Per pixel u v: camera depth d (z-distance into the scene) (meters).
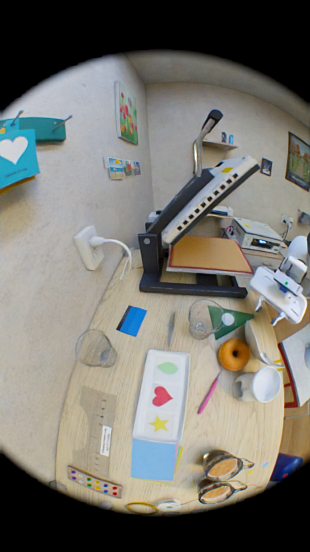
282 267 0.274
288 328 1.100
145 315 0.426
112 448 0.135
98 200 0.385
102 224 0.442
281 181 0.734
